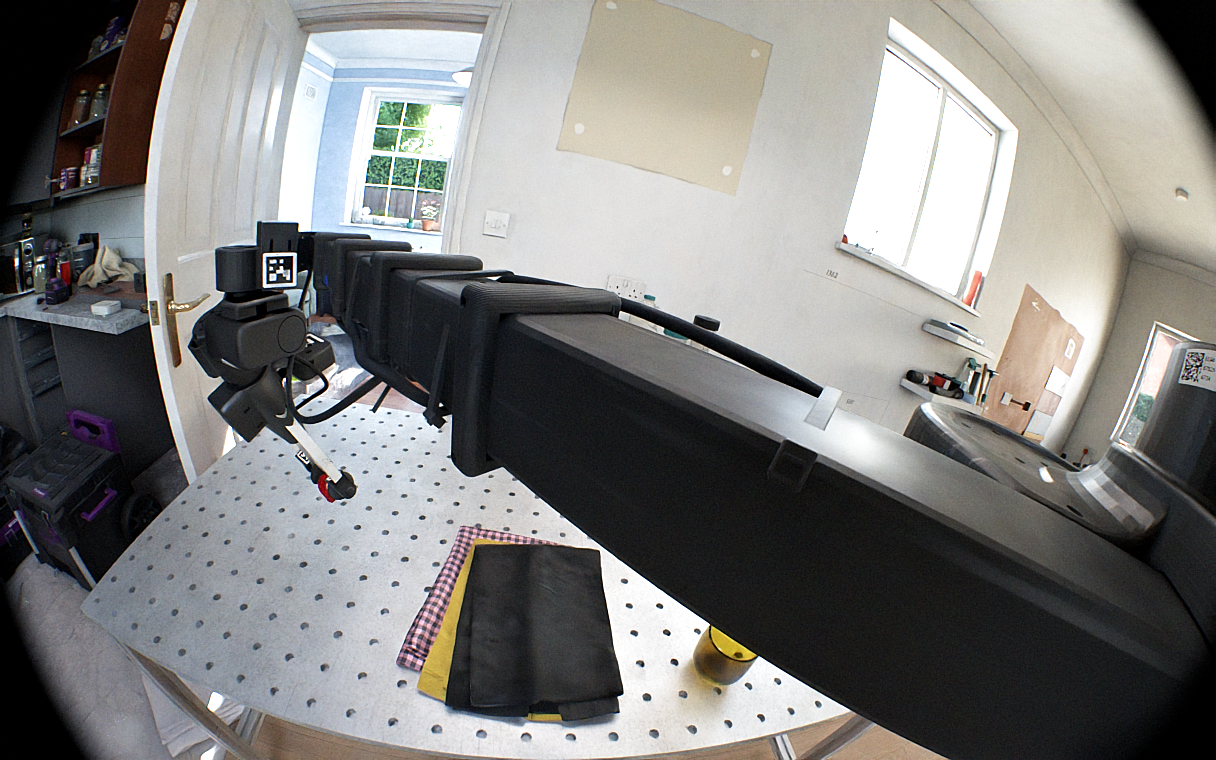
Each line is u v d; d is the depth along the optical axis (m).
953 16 0.982
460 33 2.566
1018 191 1.427
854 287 1.548
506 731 0.334
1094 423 2.260
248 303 0.217
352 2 0.774
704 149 1.238
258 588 0.372
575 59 1.046
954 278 1.783
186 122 0.425
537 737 0.336
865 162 1.462
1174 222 0.958
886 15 1.014
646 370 0.078
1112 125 0.863
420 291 0.128
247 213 0.907
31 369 0.505
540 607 0.470
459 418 0.105
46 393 0.617
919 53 1.165
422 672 0.360
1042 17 0.634
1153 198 1.008
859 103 1.200
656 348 0.098
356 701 0.305
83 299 0.584
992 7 0.801
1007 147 1.367
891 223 1.604
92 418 0.648
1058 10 0.522
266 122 0.848
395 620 0.420
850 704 0.055
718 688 0.439
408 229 3.990
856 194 1.525
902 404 1.881
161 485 1.068
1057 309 1.829
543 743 0.331
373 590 0.449
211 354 0.209
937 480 0.059
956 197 1.576
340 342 3.020
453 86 3.415
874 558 0.051
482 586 0.488
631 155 1.218
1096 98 0.804
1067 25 0.557
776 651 0.064
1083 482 0.076
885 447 0.069
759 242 1.413
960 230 1.662
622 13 0.986
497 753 0.307
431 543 0.561
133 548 0.296
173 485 1.107
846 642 0.055
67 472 0.492
